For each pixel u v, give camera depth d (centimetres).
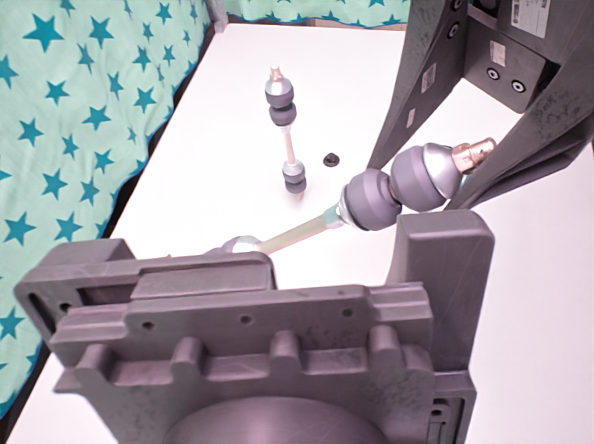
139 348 8.2
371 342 7.7
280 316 7.7
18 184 46.9
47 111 50.2
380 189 20.2
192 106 76.3
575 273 52.4
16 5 43.1
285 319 7.8
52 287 8.9
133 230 62.4
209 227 61.4
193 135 72.2
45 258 9.6
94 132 58.4
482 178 17.4
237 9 88.7
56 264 9.4
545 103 14.7
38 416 48.9
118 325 8.4
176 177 67.3
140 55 63.9
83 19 53.4
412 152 18.8
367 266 55.6
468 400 11.3
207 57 84.0
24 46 45.7
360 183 20.3
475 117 68.4
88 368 7.7
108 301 9.4
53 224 52.9
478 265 9.3
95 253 9.6
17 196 47.1
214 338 8.1
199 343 8.0
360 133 68.8
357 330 7.9
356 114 71.3
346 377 7.9
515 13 15.9
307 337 8.0
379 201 19.9
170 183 66.7
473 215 9.3
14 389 49.9
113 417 8.7
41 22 45.8
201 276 8.5
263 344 8.2
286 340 7.8
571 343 47.8
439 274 9.5
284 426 7.7
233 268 8.7
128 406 8.5
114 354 8.3
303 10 85.8
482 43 19.0
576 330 48.6
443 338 10.8
